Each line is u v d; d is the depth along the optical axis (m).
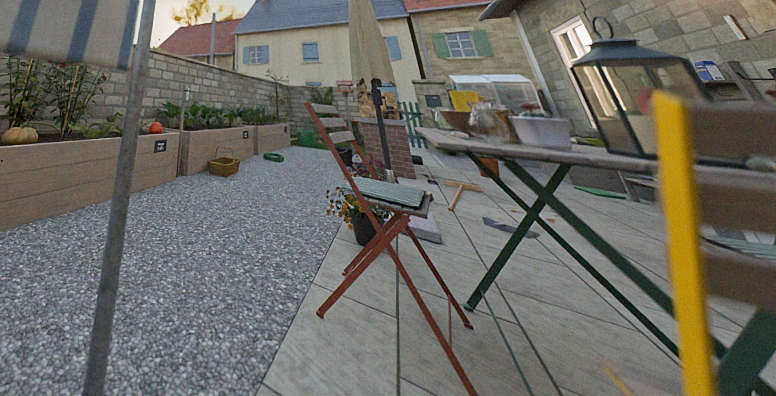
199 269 1.306
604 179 3.620
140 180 2.387
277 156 4.212
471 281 1.356
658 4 3.007
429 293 1.246
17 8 0.446
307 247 1.582
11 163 1.627
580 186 3.693
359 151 1.459
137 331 0.937
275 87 7.838
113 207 0.703
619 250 1.817
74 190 1.905
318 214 2.092
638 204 2.982
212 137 3.409
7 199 1.582
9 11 0.431
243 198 2.339
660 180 0.258
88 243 1.470
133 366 0.814
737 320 1.197
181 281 1.211
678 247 0.251
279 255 1.477
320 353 0.901
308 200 2.398
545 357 0.941
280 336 0.955
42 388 0.737
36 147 1.752
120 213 0.697
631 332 1.085
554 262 1.600
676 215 0.248
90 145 2.057
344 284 1.040
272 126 5.091
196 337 0.928
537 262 1.588
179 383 0.774
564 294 1.303
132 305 1.052
